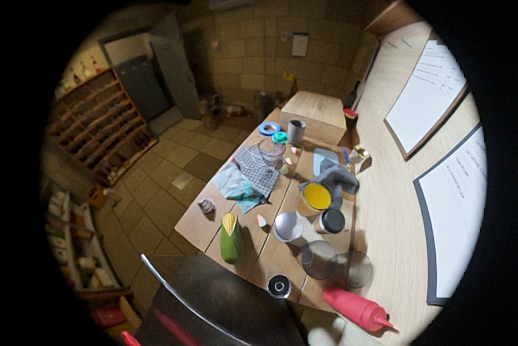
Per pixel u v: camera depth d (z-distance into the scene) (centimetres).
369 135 41.6
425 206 11.3
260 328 19.8
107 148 118.3
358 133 53.8
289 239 22.3
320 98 71.9
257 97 177.3
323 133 55.6
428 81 10.8
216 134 206.4
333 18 71.3
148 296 62.5
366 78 50.3
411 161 17.8
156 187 137.9
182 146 188.5
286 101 72.9
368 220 27.8
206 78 211.4
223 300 27.3
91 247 62.3
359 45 75.1
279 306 37.7
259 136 60.9
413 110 16.9
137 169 158.1
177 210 120.2
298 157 51.7
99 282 39.1
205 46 152.7
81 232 61.6
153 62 207.3
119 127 121.1
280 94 185.4
